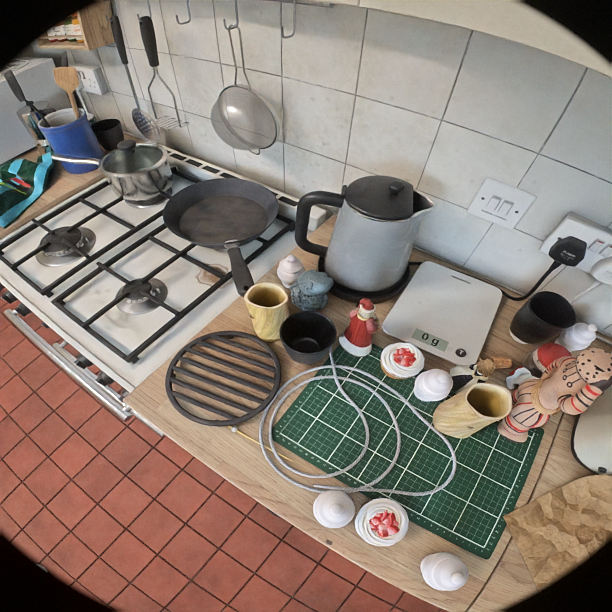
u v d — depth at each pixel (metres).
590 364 0.359
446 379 0.478
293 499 0.458
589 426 0.477
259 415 0.528
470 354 0.582
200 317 0.655
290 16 0.495
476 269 0.705
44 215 0.816
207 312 0.662
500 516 0.442
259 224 0.755
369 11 0.432
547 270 0.566
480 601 0.374
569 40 0.140
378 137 0.596
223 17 0.551
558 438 0.513
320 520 0.404
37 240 0.767
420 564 0.409
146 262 0.734
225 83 0.677
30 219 0.802
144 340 0.622
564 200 0.496
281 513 0.446
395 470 0.482
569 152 0.440
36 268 0.716
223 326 0.620
